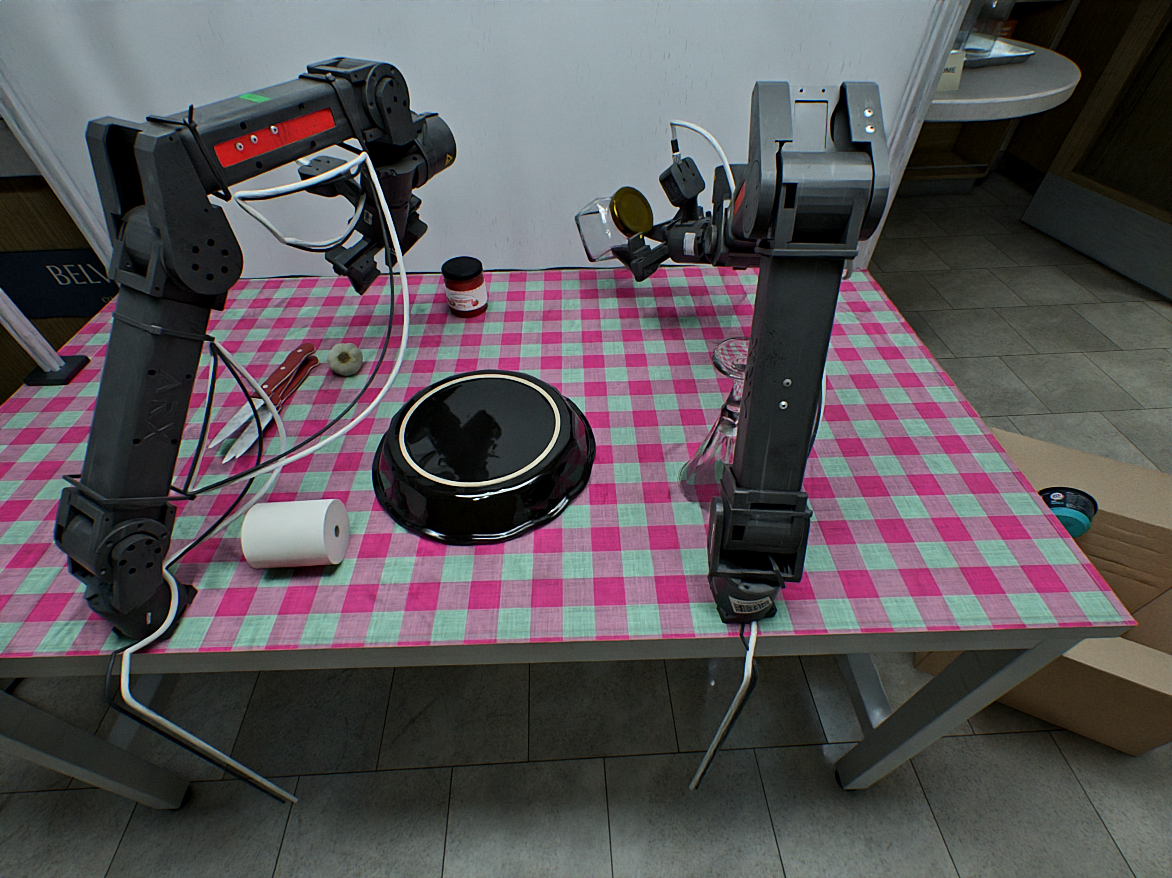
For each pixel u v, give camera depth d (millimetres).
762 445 448
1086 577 567
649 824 1021
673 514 632
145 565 490
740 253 608
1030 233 2592
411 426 669
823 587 565
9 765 1110
